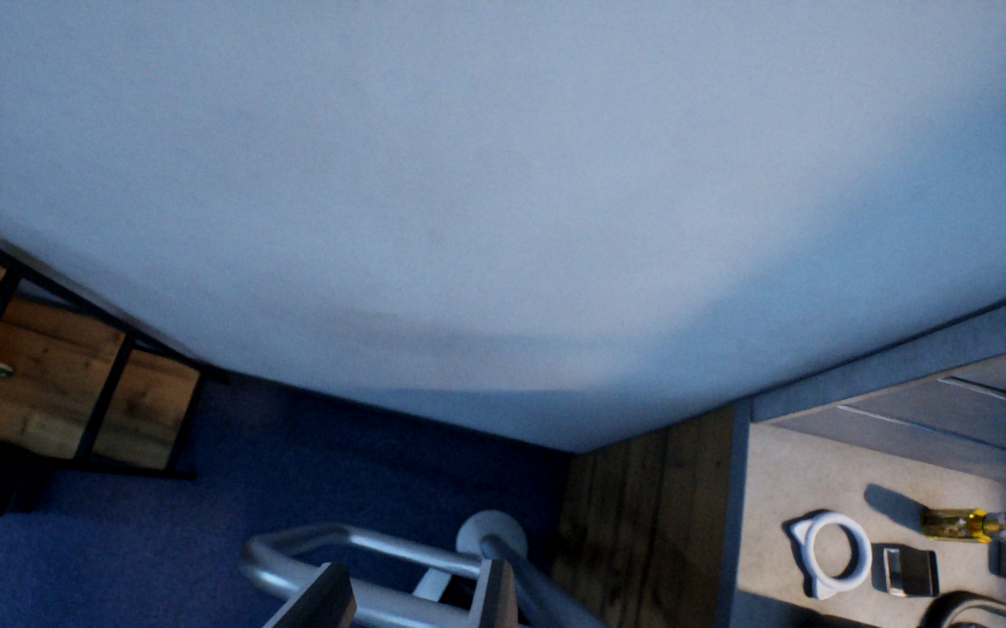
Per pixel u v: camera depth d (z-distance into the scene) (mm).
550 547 1190
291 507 1254
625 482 805
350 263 435
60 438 866
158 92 261
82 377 901
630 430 791
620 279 341
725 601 438
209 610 1186
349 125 256
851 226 222
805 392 399
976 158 160
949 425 341
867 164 184
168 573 1219
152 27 213
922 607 408
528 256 345
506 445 1271
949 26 123
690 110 190
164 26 211
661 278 325
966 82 136
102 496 1289
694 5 148
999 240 193
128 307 854
